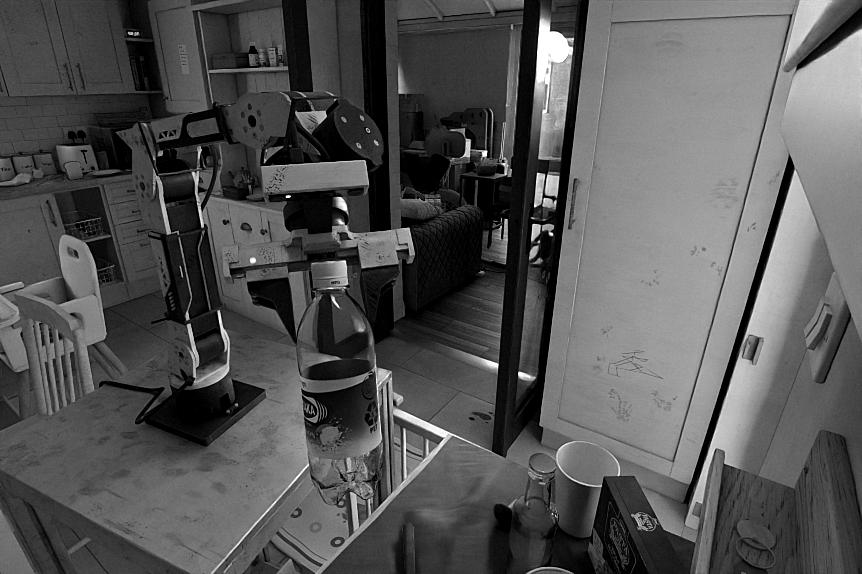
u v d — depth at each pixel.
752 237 1.283
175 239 0.635
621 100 1.366
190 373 0.716
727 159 1.264
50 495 0.621
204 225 0.671
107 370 2.199
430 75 5.675
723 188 1.292
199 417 0.749
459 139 4.778
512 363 1.746
